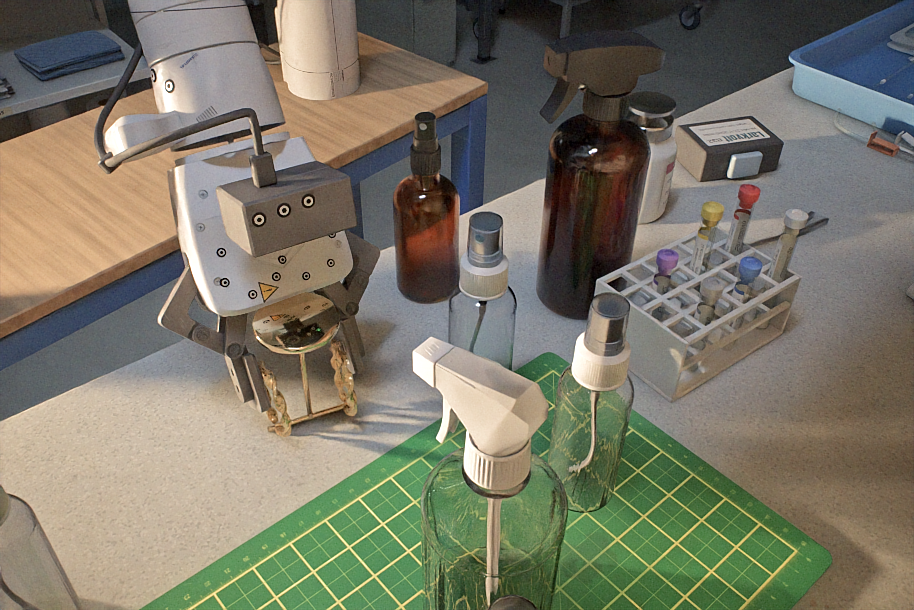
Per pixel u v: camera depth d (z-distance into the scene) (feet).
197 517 1.690
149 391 1.960
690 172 2.756
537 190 2.670
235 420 1.894
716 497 1.735
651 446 1.839
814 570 1.605
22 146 3.028
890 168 2.811
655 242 2.458
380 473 1.770
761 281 2.129
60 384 6.058
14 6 7.008
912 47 3.590
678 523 1.683
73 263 2.493
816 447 1.858
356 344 1.870
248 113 1.476
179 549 1.632
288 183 1.541
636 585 1.574
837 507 1.733
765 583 1.581
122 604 1.540
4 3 6.947
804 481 1.784
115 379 1.989
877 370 2.052
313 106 3.306
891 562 1.633
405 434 1.869
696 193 2.671
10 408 5.870
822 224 2.527
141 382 1.982
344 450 1.831
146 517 1.688
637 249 2.429
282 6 3.162
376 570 1.591
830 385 2.009
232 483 1.757
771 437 1.878
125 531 1.662
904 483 1.784
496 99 9.723
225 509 1.706
